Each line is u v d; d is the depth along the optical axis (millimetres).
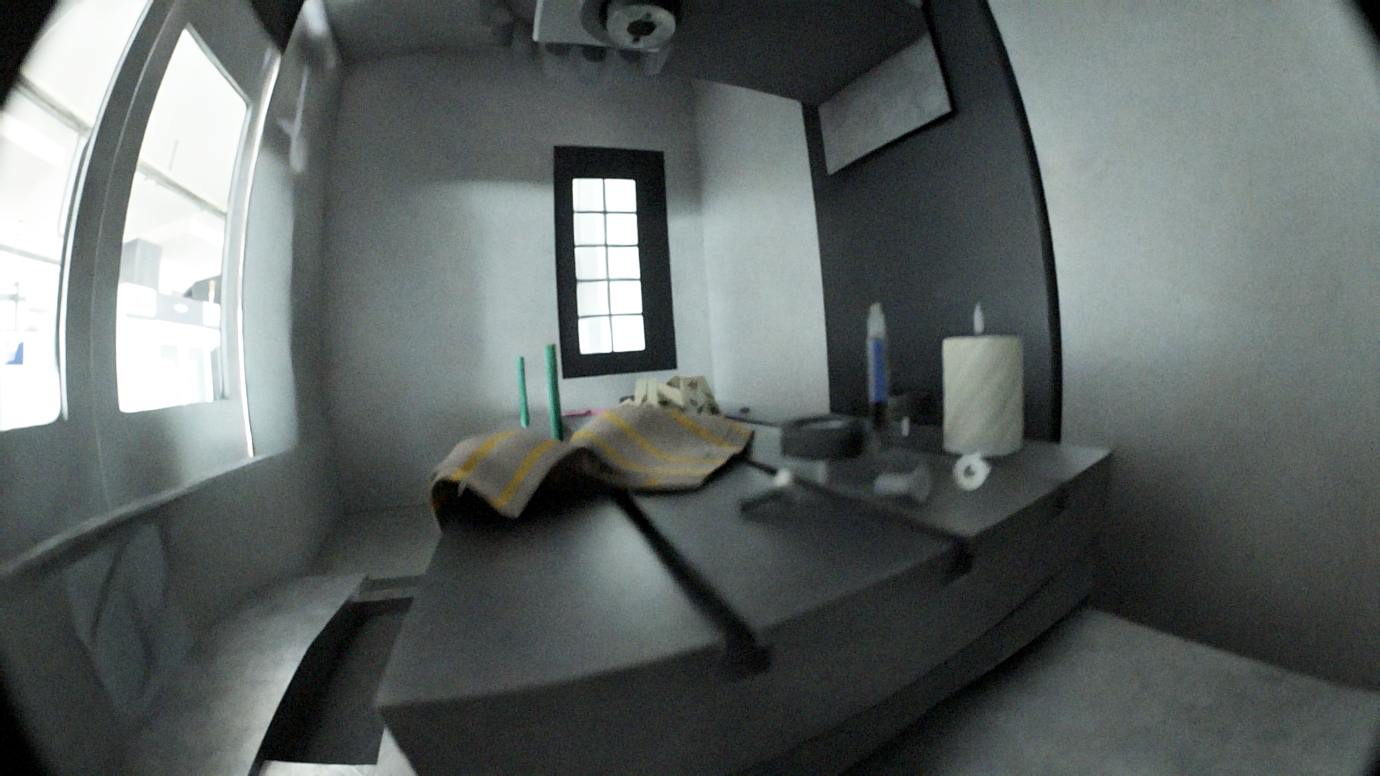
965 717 191
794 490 266
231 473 578
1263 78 142
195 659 296
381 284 1262
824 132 913
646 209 1643
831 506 262
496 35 866
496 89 1344
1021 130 521
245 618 448
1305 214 159
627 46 641
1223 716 103
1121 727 142
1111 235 445
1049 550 241
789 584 173
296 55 691
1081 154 453
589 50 921
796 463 377
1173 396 391
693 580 221
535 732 114
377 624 609
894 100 706
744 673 149
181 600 372
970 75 568
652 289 1677
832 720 166
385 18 928
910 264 800
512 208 1428
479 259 1399
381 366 1285
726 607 170
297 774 231
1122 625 248
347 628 566
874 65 722
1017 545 217
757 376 1464
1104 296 475
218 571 510
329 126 1054
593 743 123
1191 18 198
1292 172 159
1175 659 179
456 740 104
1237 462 300
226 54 404
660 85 1603
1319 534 167
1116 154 401
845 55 697
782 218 1220
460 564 201
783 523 242
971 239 660
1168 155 327
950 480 283
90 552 179
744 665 154
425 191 1292
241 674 318
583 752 121
